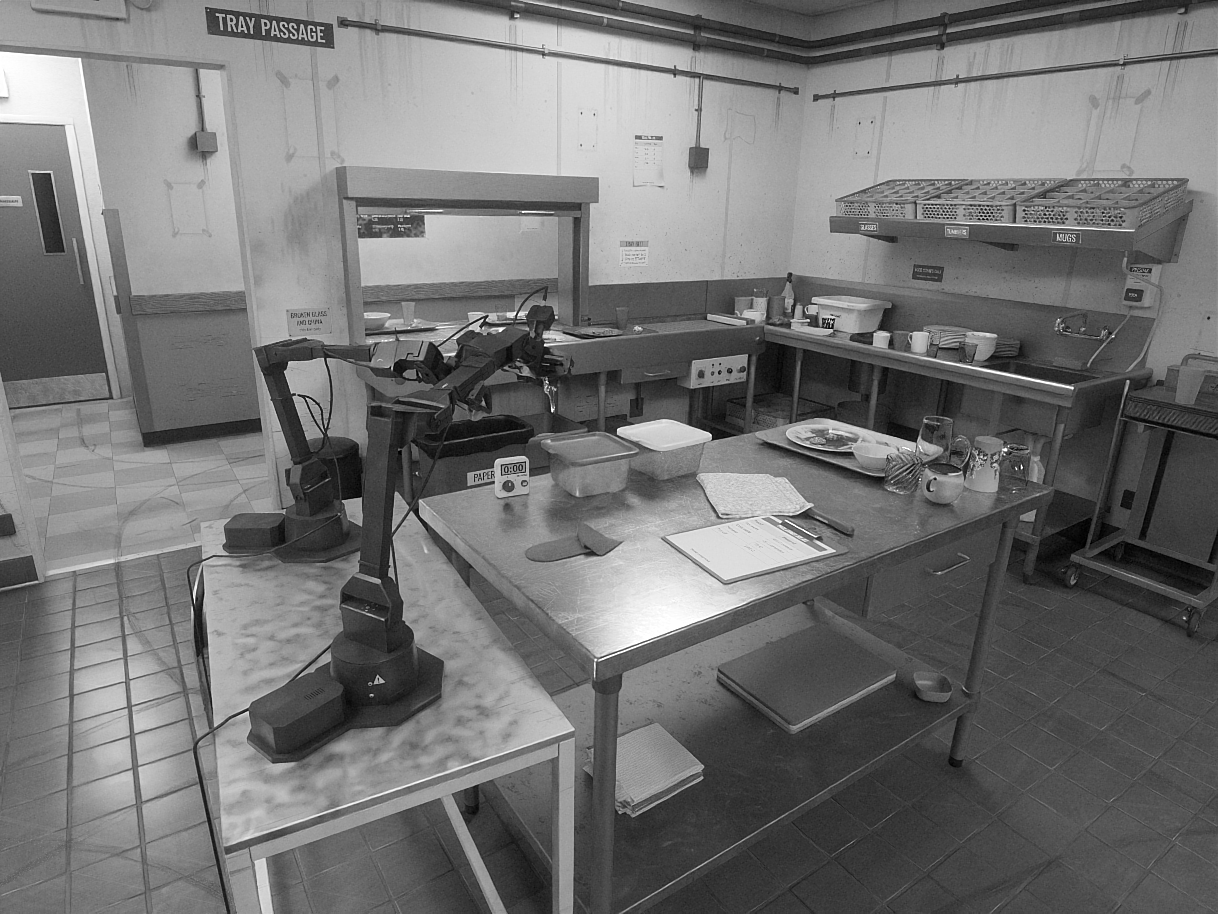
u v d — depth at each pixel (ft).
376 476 3.543
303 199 10.669
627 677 7.038
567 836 3.707
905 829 6.389
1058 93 11.467
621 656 3.767
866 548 4.972
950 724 7.741
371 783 3.147
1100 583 10.819
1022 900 5.713
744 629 7.894
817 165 15.536
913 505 5.727
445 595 4.693
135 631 9.016
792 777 5.825
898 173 14.013
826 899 5.708
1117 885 5.844
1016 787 6.886
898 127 13.853
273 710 3.314
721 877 5.893
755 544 4.960
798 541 5.020
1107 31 10.761
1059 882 5.870
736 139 14.793
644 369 12.701
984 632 6.625
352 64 10.534
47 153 17.259
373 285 17.418
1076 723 7.776
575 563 4.667
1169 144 10.366
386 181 10.719
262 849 2.899
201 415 16.149
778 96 15.096
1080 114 11.259
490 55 11.602
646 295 14.516
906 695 6.854
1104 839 6.289
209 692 5.290
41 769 6.759
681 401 15.890
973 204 11.132
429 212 11.256
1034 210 10.512
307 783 3.134
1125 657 8.973
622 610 4.136
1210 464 10.137
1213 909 5.623
